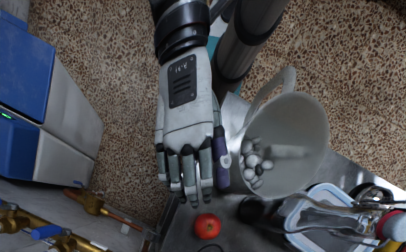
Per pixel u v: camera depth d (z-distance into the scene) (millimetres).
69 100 748
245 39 493
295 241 355
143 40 1038
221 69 630
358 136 1104
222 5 174
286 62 1025
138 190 1278
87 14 1021
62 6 1018
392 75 1012
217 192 413
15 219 303
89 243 356
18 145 591
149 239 524
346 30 971
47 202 700
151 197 1286
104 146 1211
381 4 935
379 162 1136
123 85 1106
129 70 1083
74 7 1016
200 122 186
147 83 1095
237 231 436
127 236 785
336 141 1119
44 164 742
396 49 980
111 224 849
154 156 1209
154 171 1236
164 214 1178
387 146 1110
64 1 1011
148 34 1029
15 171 618
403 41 970
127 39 1041
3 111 630
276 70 1039
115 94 1122
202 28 171
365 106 1060
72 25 1039
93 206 737
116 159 1229
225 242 446
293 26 980
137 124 1161
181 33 169
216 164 212
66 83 696
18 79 614
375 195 360
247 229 433
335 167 384
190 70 180
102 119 1166
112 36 1042
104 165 1245
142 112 1140
